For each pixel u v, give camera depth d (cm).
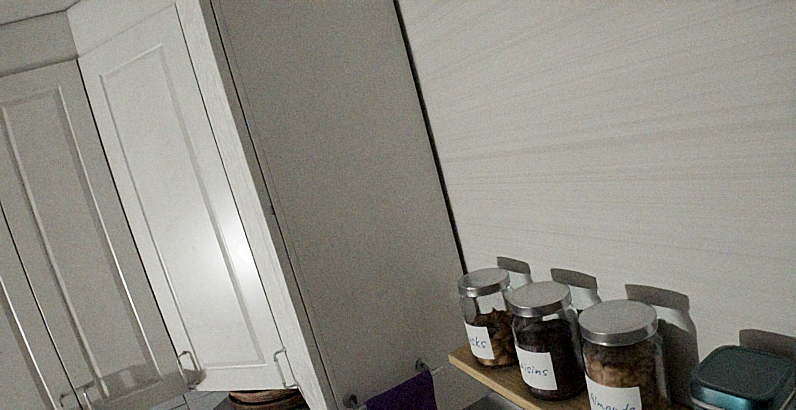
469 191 81.4
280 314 98.3
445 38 73.8
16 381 112.2
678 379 52.9
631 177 51.1
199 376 129.2
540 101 59.9
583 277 62.8
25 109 112.0
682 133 44.0
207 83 88.7
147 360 126.9
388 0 82.4
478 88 70.4
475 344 73.9
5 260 111.0
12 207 111.5
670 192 47.2
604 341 48.4
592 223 58.4
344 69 79.4
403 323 85.7
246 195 86.3
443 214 88.6
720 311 45.7
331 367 80.1
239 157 78.5
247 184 81.5
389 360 84.8
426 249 87.3
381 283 83.6
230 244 114.0
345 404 80.9
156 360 127.8
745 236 41.2
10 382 111.5
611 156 52.7
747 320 43.1
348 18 79.4
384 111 82.8
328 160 78.7
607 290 59.5
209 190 112.1
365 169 81.6
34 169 113.5
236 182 95.1
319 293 78.8
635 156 49.8
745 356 40.7
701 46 39.6
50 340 116.0
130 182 120.1
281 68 74.9
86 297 119.8
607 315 51.6
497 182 73.5
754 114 37.3
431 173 87.2
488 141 72.3
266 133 74.3
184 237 118.3
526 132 64.1
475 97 71.7
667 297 51.3
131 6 108.6
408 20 81.8
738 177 40.3
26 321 113.4
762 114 36.7
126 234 123.9
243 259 113.8
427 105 85.1
